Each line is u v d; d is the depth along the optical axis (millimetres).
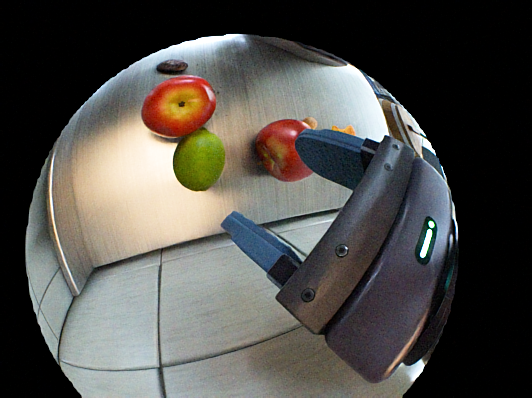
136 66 116
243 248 92
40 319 67
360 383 74
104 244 222
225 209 260
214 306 158
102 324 141
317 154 107
